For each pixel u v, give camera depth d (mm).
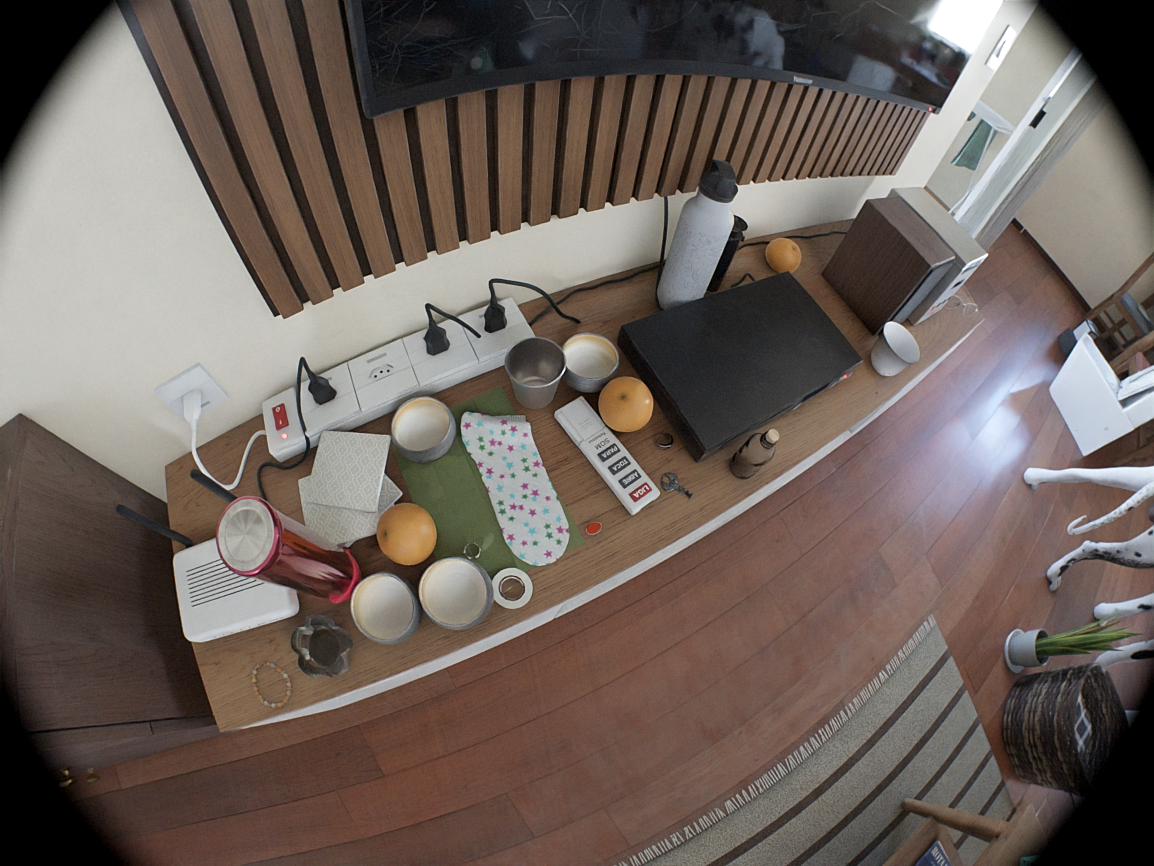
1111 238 1746
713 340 634
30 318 229
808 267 817
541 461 582
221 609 417
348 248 425
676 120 481
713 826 771
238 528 288
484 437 582
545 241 608
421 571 509
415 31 213
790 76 373
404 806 752
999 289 1929
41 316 238
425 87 257
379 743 820
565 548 536
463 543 528
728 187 490
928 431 1343
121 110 177
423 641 472
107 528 397
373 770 785
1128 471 814
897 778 803
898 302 663
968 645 989
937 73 418
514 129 400
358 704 857
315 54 233
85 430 369
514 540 534
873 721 892
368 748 810
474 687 914
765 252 781
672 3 259
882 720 891
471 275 596
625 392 565
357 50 205
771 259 763
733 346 633
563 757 854
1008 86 1333
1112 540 1195
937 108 501
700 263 599
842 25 313
